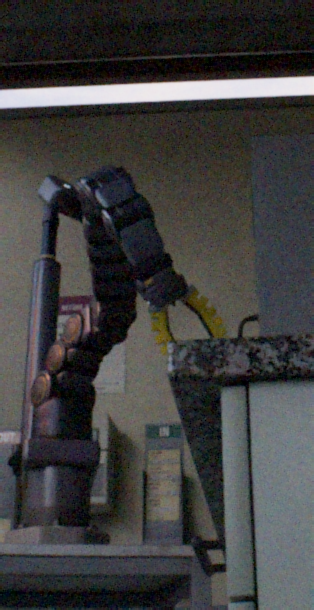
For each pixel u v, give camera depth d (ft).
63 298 9.054
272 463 2.168
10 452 8.249
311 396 2.256
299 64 10.328
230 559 2.056
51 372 5.046
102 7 9.693
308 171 7.037
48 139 10.019
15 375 8.640
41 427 4.868
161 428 8.420
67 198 5.833
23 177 9.763
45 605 4.986
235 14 9.847
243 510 2.115
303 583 2.028
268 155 7.100
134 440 8.364
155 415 8.493
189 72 10.229
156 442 8.353
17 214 9.532
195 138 10.079
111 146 9.995
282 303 6.476
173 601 4.961
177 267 9.280
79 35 10.121
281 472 2.157
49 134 10.052
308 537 2.081
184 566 4.235
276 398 2.250
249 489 2.144
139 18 9.786
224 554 4.233
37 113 10.111
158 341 3.584
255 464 2.165
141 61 10.290
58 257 9.295
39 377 5.052
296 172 7.030
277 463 2.168
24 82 10.140
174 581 4.723
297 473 2.157
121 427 8.423
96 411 8.492
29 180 9.747
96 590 5.031
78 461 4.760
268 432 2.206
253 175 7.005
